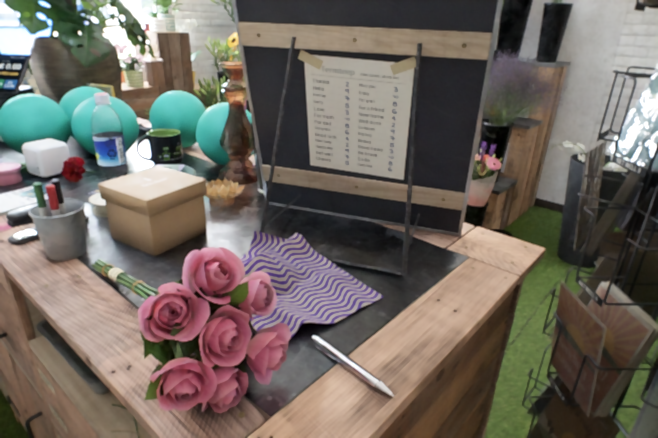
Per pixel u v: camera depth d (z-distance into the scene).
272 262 0.729
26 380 1.132
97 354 0.583
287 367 0.573
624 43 2.888
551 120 3.217
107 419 0.783
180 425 0.488
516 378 1.815
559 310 0.751
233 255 0.524
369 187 0.935
